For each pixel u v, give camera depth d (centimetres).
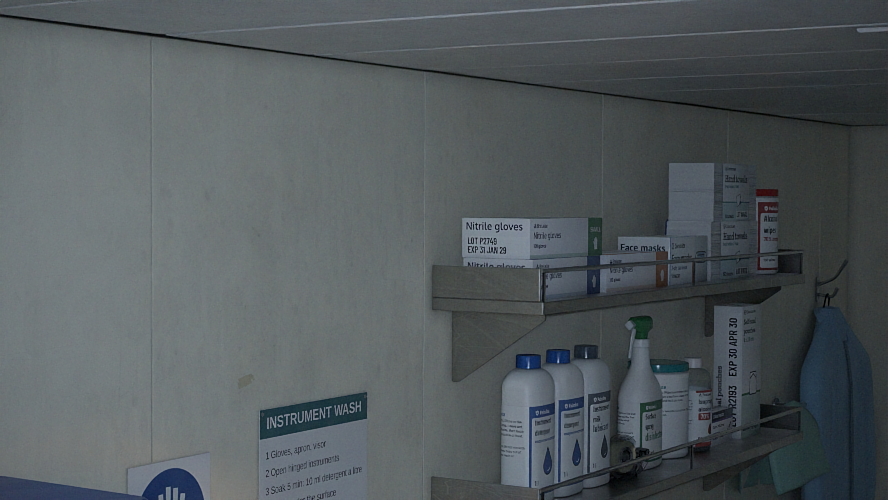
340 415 227.9
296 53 223.4
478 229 245.8
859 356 404.7
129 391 191.7
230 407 207.7
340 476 228.2
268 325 214.0
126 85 190.1
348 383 229.9
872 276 416.3
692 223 305.4
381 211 236.0
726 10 165.5
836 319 394.4
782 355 379.6
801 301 390.0
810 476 353.2
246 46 213.4
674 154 324.4
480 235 245.7
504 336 247.9
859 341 407.0
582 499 256.7
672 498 327.3
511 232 242.6
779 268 336.0
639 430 283.4
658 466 288.7
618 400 285.3
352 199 229.7
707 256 303.8
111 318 188.8
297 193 218.7
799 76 252.8
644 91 289.8
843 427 392.0
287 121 216.5
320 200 223.2
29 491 161.4
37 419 179.3
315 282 222.7
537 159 275.9
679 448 281.0
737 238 313.6
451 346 253.4
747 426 308.2
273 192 214.3
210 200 203.4
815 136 395.9
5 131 174.4
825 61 225.5
